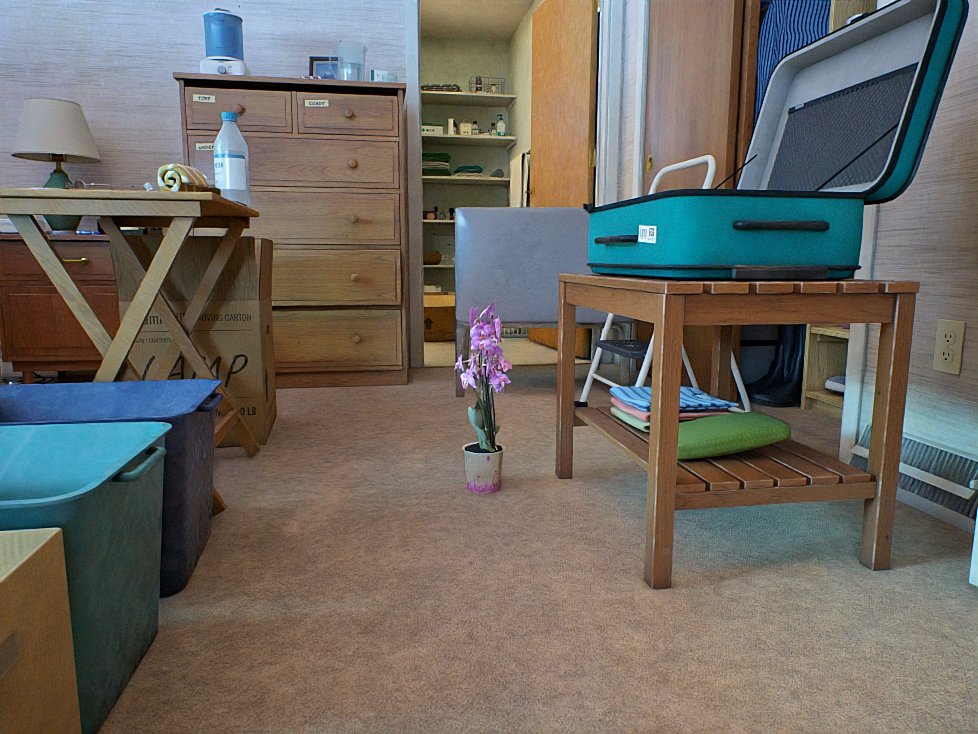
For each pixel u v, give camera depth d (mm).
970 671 886
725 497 1107
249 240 1824
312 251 2684
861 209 1115
